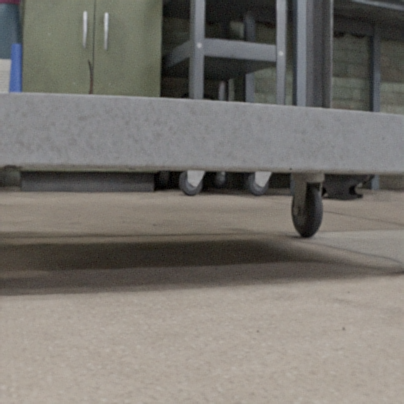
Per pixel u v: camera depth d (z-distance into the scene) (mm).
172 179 3200
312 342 514
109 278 772
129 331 537
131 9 2594
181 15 3030
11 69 695
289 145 666
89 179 2636
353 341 516
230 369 445
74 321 563
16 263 853
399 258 978
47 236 1154
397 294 704
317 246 1108
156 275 802
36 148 576
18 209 1710
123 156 605
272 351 489
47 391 387
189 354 478
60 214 1597
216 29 3233
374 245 1132
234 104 642
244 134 647
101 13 2551
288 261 937
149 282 756
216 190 3020
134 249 1024
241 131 646
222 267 874
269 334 538
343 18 3388
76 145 589
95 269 831
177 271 835
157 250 1020
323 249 1071
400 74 3652
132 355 471
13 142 568
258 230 1345
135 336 523
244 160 649
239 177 3326
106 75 2576
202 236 1220
